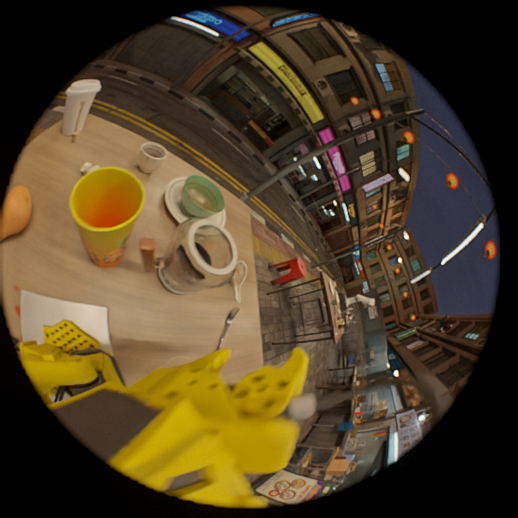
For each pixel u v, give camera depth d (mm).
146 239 130
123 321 138
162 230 244
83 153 101
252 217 2249
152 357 146
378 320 4131
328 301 1168
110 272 146
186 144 1591
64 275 79
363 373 3481
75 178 98
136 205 122
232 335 279
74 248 101
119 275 157
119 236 98
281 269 2175
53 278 61
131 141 212
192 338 212
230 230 414
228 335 272
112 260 132
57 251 73
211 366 73
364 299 2252
